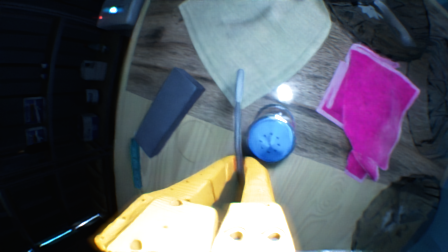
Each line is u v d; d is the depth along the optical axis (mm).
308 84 184
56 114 1104
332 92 170
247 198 65
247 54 206
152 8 256
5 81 490
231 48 212
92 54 1339
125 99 300
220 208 248
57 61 963
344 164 174
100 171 1417
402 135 135
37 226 795
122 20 534
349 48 157
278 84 196
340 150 175
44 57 794
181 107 221
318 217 192
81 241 1009
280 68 193
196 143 249
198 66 234
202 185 78
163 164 279
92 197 1564
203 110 238
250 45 202
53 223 1069
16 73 592
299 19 175
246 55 206
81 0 889
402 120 134
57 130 1164
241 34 200
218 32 216
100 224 1686
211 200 85
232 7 204
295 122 195
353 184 170
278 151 117
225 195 242
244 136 221
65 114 1210
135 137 264
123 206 360
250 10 193
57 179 892
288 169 204
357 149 135
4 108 530
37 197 902
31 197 819
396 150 140
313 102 184
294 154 200
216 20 215
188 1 227
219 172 93
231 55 213
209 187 84
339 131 174
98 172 1406
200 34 226
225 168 102
